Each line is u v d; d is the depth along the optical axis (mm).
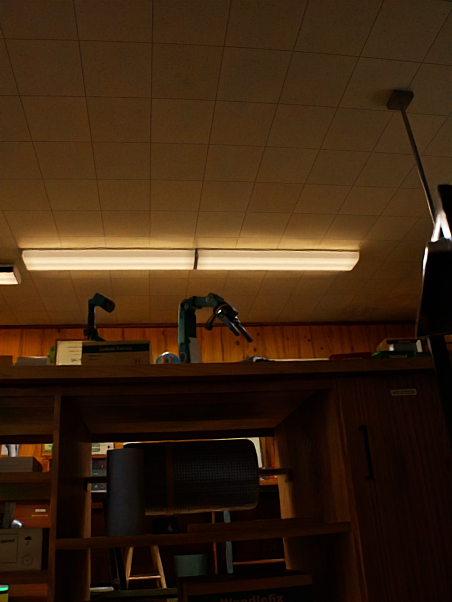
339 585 1440
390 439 1451
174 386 1462
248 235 3502
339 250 3751
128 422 1956
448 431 1406
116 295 4231
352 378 1514
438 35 2081
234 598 1341
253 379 1499
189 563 3520
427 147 2748
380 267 4051
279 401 1779
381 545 1329
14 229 3242
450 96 2406
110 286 4074
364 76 2277
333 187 3051
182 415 1892
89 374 1395
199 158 2746
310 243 3647
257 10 1945
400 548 1331
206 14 1949
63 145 2576
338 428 1468
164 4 1897
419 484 1407
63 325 4712
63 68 2137
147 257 3560
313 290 4374
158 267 3687
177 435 2178
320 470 1620
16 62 2085
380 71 2253
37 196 2947
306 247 3696
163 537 1296
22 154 2610
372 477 1370
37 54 2059
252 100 2384
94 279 3948
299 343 4954
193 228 3380
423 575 1309
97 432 2112
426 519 1370
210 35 2040
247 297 4424
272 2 1916
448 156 2825
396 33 2067
